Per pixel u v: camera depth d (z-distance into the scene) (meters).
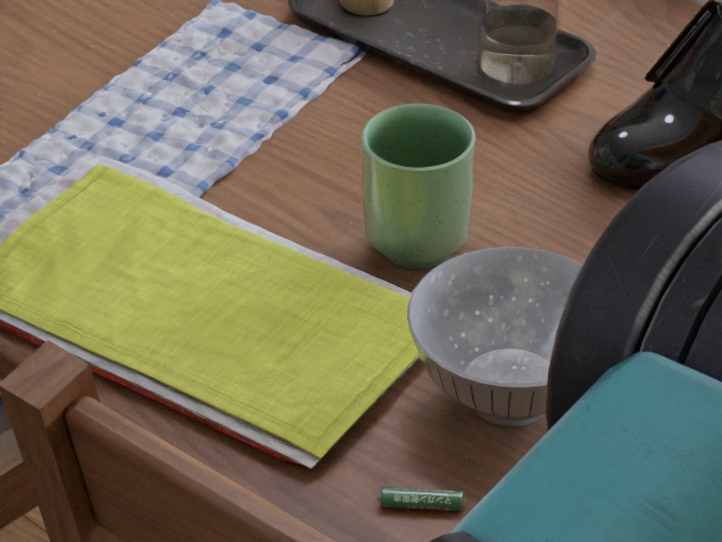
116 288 1.242
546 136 1.378
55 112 1.403
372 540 1.106
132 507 1.025
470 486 1.135
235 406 1.164
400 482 1.138
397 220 1.240
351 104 1.407
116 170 1.320
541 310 1.197
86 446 1.015
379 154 1.272
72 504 1.051
